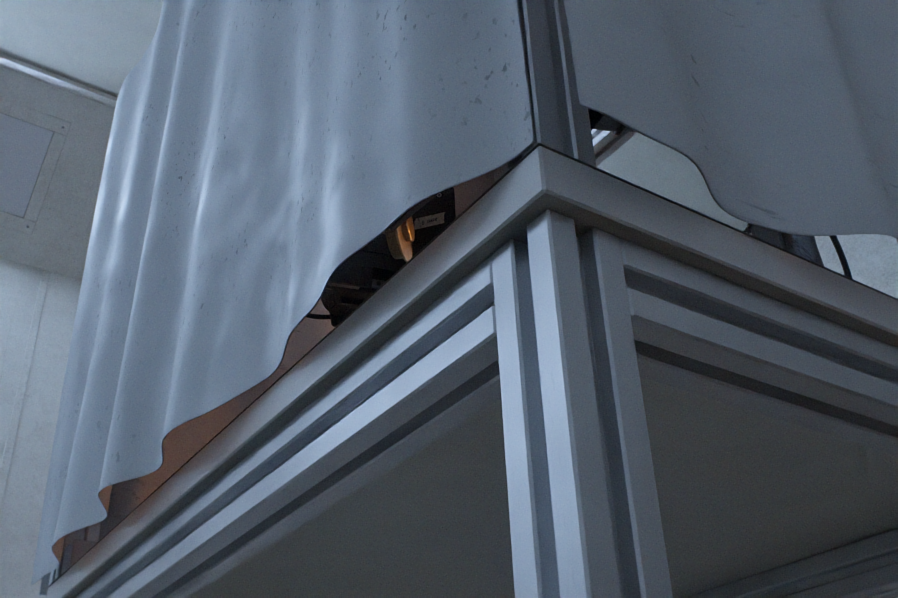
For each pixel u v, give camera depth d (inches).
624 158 139.15
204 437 54.67
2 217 124.57
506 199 20.22
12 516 112.86
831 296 23.56
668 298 21.25
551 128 20.21
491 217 20.54
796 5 27.00
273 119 33.18
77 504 39.53
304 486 26.93
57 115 123.93
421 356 23.21
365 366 24.58
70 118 124.68
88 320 50.00
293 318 26.04
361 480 26.67
